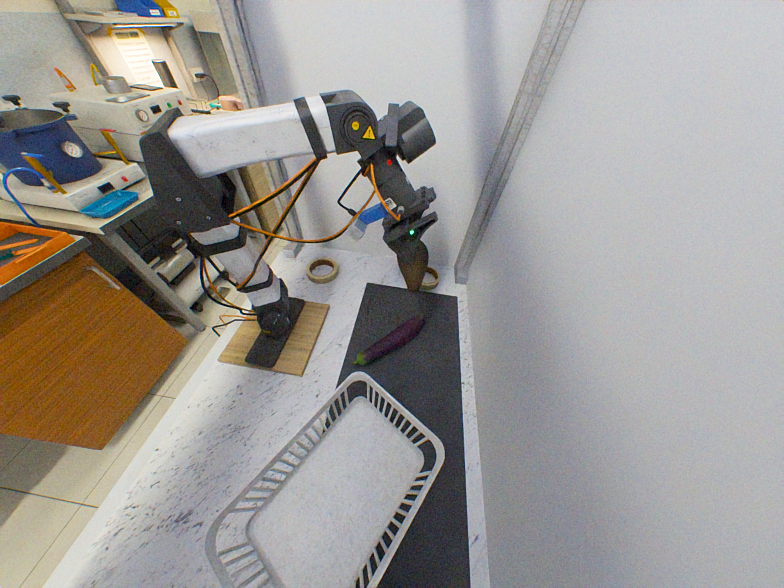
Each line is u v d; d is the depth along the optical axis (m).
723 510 0.142
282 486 0.434
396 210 0.419
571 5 0.377
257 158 0.317
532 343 0.366
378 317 0.695
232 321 0.624
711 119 0.179
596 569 0.213
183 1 1.649
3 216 0.879
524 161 0.497
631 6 0.274
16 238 0.783
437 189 0.660
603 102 0.295
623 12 0.285
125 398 1.051
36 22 1.069
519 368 0.392
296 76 0.521
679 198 0.193
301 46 0.484
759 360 0.137
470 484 0.460
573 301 0.293
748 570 0.130
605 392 0.231
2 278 0.666
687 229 0.184
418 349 0.637
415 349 0.637
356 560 0.383
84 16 1.127
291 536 0.395
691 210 0.183
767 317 0.137
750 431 0.137
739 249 0.153
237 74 0.500
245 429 0.492
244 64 0.487
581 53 0.356
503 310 0.486
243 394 0.535
